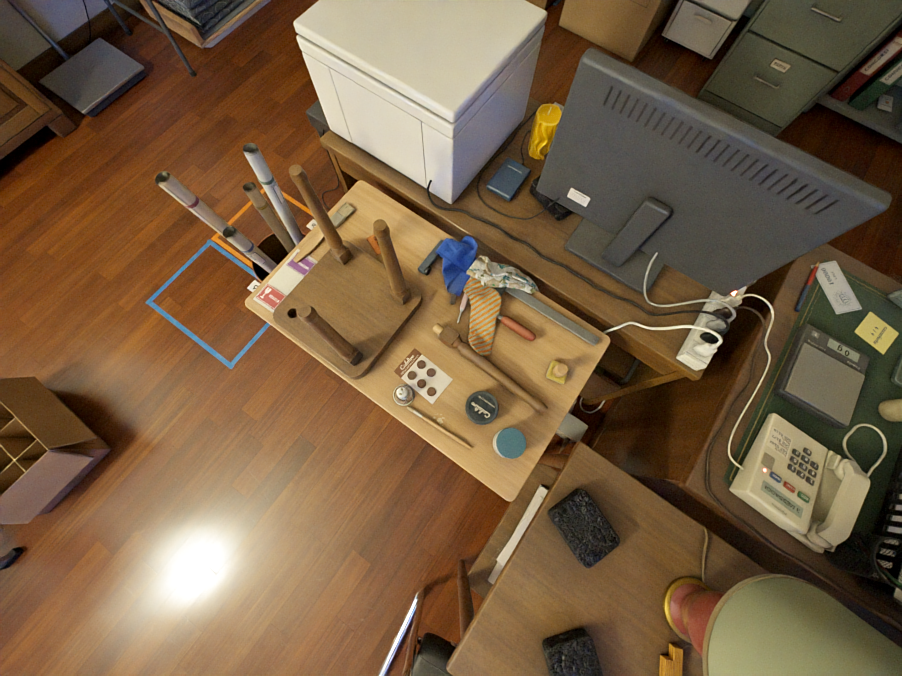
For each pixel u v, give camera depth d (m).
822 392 0.797
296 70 2.065
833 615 0.496
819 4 1.531
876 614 0.711
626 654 0.751
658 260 0.944
